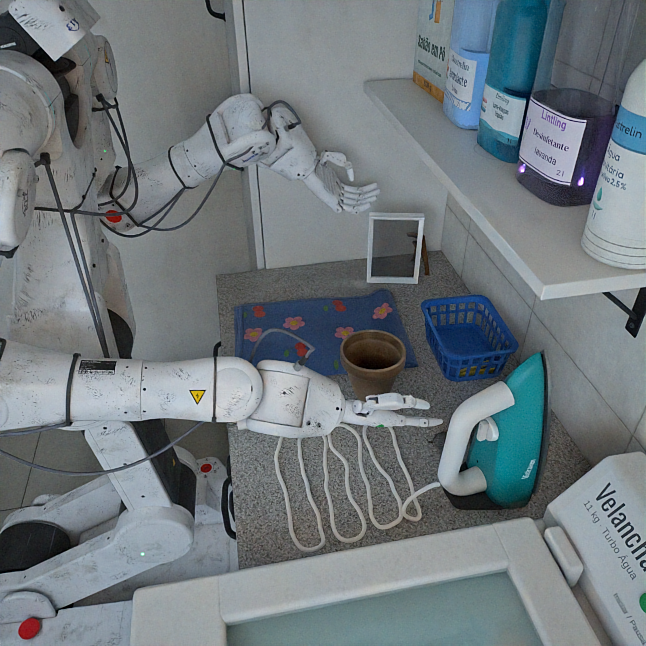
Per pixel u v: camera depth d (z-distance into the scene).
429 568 0.688
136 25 1.464
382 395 0.796
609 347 0.836
